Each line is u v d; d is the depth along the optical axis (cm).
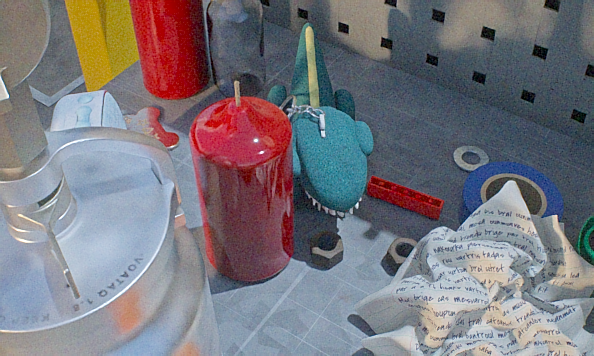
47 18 14.2
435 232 34.9
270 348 35.0
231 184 32.2
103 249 20.0
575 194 42.3
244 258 36.2
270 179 32.6
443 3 45.8
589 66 44.1
